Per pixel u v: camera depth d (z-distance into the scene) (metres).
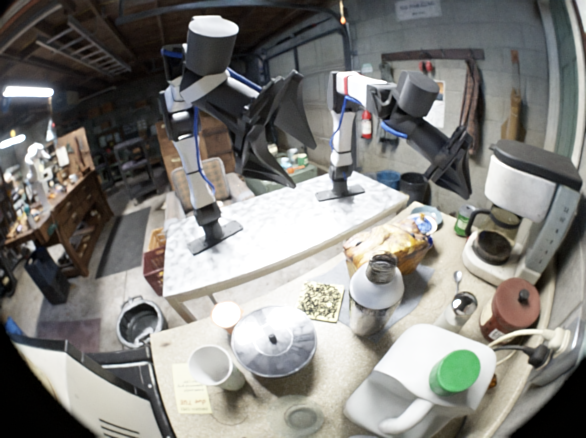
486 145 1.297
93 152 2.939
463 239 0.516
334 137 0.713
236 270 0.497
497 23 0.843
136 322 0.962
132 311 0.983
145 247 1.864
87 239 1.589
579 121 0.193
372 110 0.390
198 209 0.527
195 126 0.444
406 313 0.353
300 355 0.257
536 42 0.615
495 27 0.873
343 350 0.304
